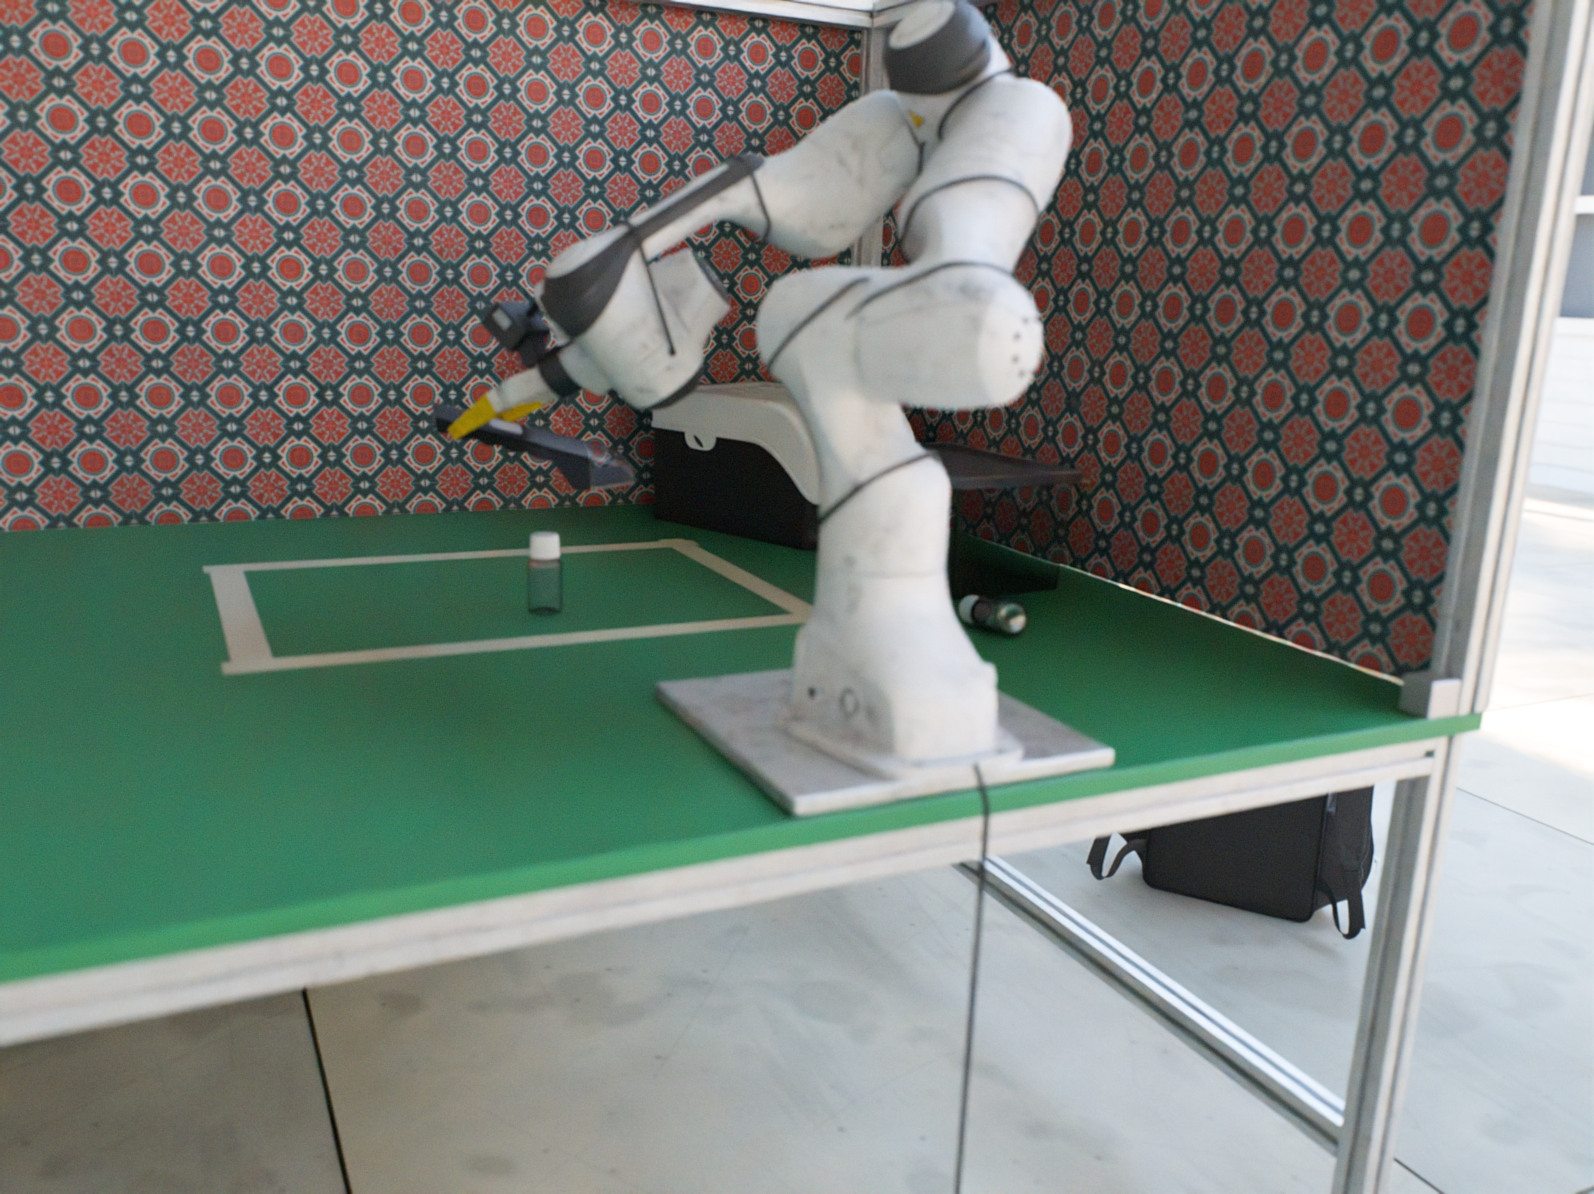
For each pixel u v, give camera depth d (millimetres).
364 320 1988
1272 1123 1812
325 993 2035
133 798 976
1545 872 2640
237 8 1822
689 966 2156
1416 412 1356
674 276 1342
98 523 1893
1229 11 1545
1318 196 1448
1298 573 1511
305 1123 1730
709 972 2140
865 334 1054
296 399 1972
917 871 2532
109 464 1882
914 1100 1830
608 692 1259
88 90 1768
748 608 1590
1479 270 1282
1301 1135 1789
